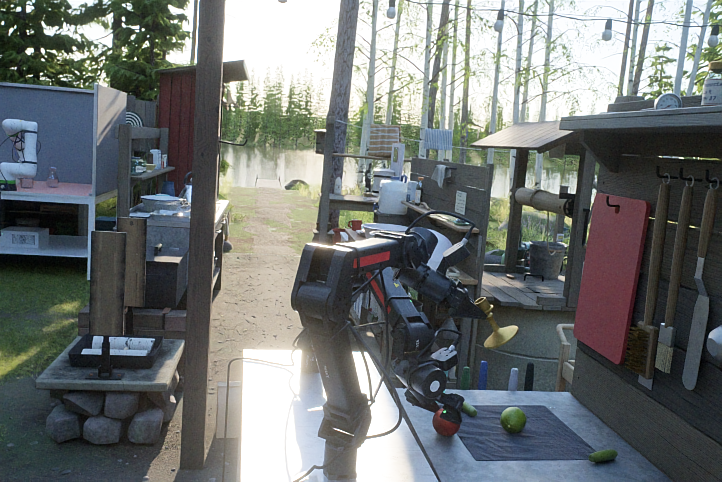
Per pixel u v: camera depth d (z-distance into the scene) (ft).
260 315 18.501
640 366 4.733
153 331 12.400
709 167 4.271
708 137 4.297
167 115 20.553
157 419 10.366
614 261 5.214
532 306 12.622
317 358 3.790
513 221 15.709
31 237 21.455
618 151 5.339
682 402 4.407
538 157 61.500
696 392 4.274
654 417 4.705
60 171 24.176
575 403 5.746
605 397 5.373
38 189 21.167
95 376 10.121
